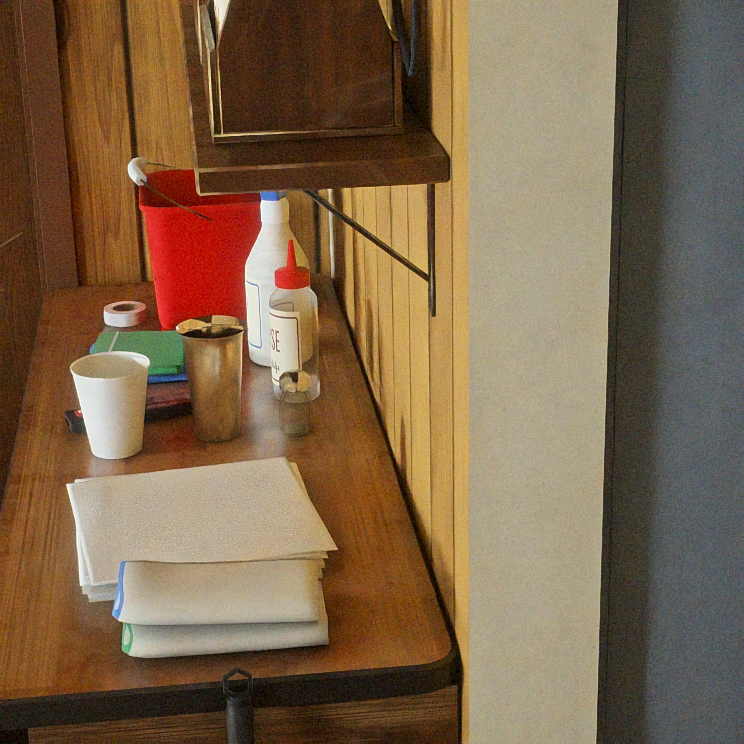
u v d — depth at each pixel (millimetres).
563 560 1497
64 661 1564
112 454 1999
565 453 1460
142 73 2572
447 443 1569
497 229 1381
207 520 1773
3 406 2813
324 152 1473
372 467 1964
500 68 1335
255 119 1510
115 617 1546
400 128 1529
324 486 1917
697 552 1545
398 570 1719
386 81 1512
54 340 2410
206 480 1869
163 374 2226
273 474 1880
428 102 1553
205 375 2009
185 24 2161
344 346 2359
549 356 1426
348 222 1552
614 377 1474
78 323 2479
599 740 1604
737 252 1446
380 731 1583
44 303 2572
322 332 2417
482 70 1334
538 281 1401
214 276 2405
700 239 1438
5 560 1761
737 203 1431
